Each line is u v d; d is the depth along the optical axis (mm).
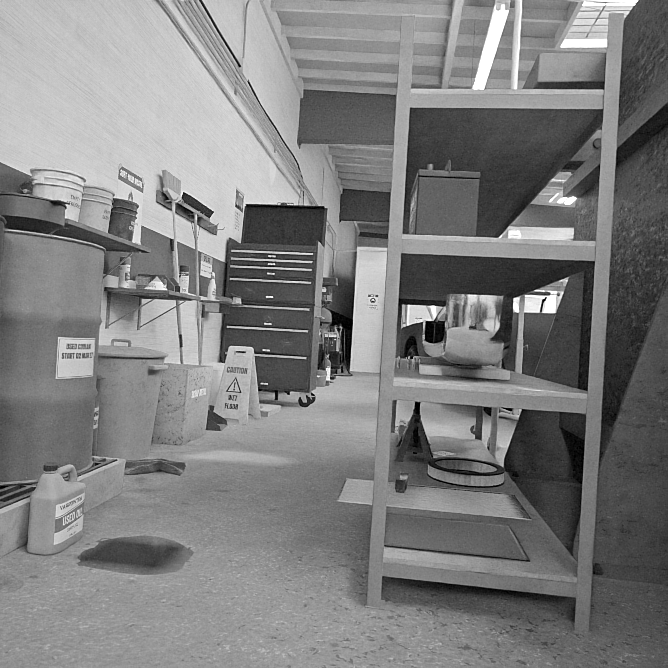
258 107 6861
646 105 2278
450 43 7033
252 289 5873
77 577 1638
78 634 1339
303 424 4726
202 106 5068
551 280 2043
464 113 1682
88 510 2221
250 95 6351
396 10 6781
